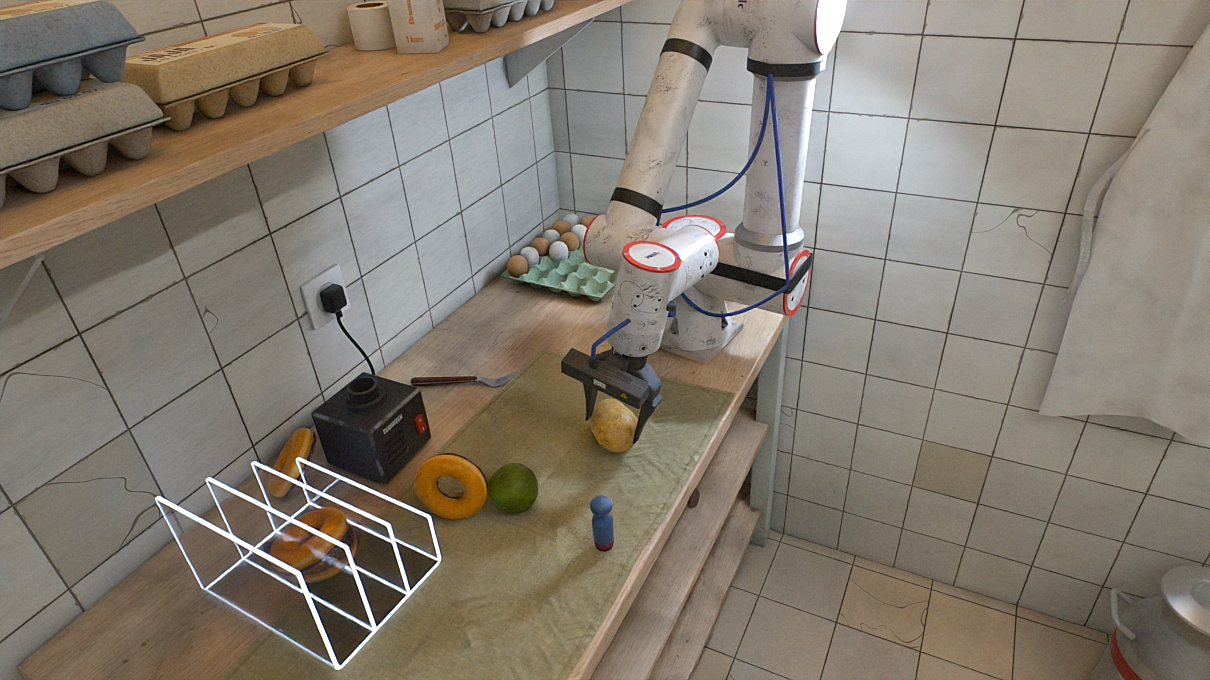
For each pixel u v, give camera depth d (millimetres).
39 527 925
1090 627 1857
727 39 1129
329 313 1269
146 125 741
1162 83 1242
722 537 1977
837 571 2040
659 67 1141
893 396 1770
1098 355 1469
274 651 927
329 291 1233
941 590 1973
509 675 882
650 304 999
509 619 948
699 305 1366
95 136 704
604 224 1129
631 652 1373
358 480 1176
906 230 1555
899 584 1995
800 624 1909
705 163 1678
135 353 989
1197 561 1644
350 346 1346
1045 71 1306
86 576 992
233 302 1108
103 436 974
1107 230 1353
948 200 1487
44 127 669
